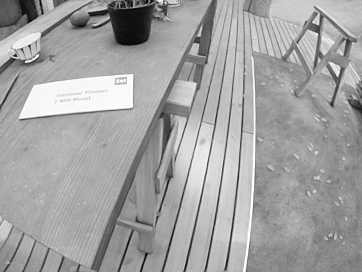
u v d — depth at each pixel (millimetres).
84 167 295
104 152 315
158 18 679
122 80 424
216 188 1151
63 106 365
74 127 342
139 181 616
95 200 266
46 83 416
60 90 394
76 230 236
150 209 687
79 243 226
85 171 291
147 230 732
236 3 3641
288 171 1250
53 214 243
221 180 1199
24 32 586
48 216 240
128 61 481
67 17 680
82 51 508
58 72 443
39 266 758
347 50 1299
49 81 420
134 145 329
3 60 457
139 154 336
